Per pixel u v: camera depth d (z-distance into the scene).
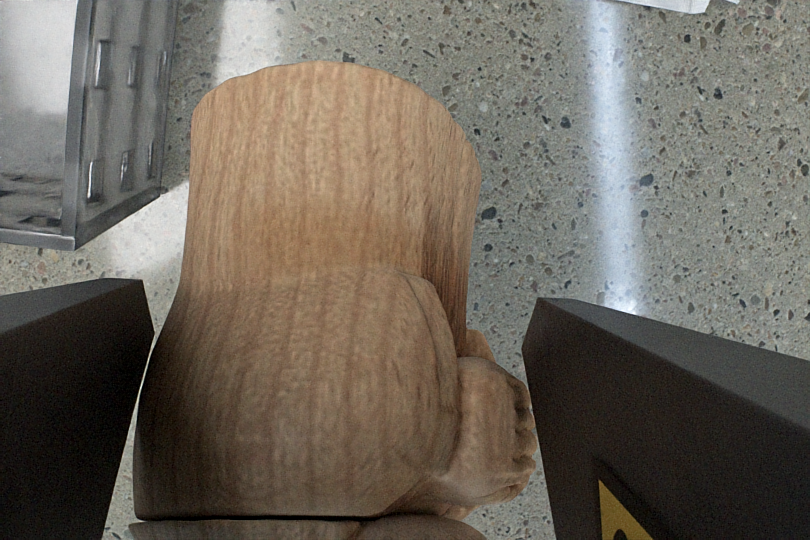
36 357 0.059
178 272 0.279
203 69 0.262
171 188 0.271
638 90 0.276
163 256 0.277
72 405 0.068
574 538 0.076
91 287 0.082
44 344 0.061
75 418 0.069
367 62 0.266
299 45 0.263
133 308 0.089
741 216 0.292
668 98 0.278
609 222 0.288
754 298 0.302
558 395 0.086
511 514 0.318
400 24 0.264
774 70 0.278
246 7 0.258
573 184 0.283
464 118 0.274
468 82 0.271
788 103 0.282
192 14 0.257
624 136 0.280
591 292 0.295
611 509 0.065
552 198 0.284
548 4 0.266
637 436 0.062
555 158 0.280
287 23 0.260
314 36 0.262
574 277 0.292
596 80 0.274
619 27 0.270
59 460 0.064
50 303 0.068
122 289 0.084
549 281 0.292
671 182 0.286
